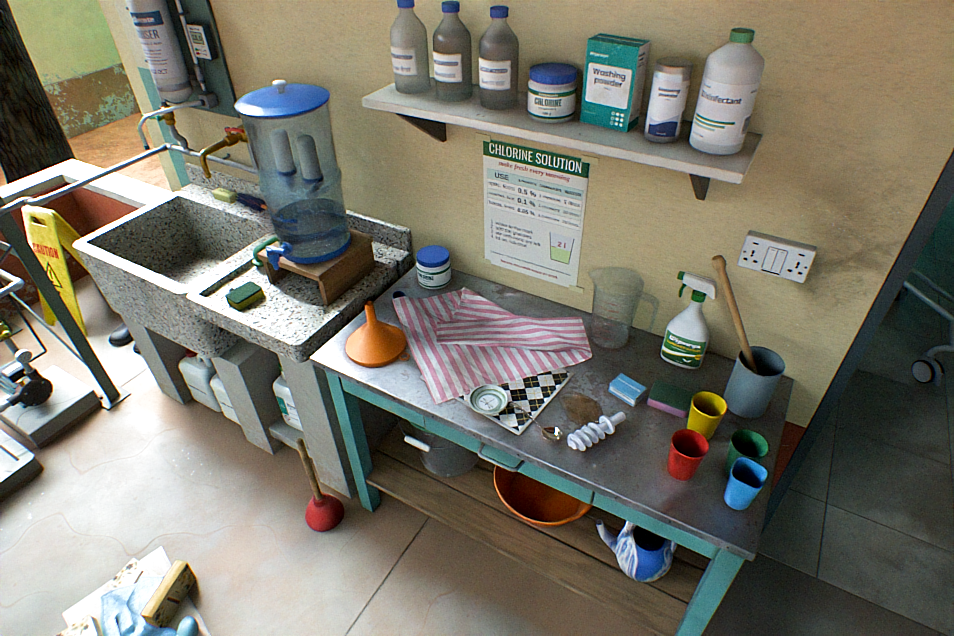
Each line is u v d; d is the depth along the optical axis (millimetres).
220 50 1819
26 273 2955
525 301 1720
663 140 1131
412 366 1515
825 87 1068
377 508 2057
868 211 1151
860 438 2251
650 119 1125
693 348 1439
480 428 1351
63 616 1773
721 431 1329
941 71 967
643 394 1402
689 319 1406
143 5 1720
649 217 1411
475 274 1832
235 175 2184
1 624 1754
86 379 2587
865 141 1084
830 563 1861
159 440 2310
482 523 1788
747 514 1162
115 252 2105
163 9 1762
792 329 1384
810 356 1400
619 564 1653
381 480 1917
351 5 1494
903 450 2201
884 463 2157
